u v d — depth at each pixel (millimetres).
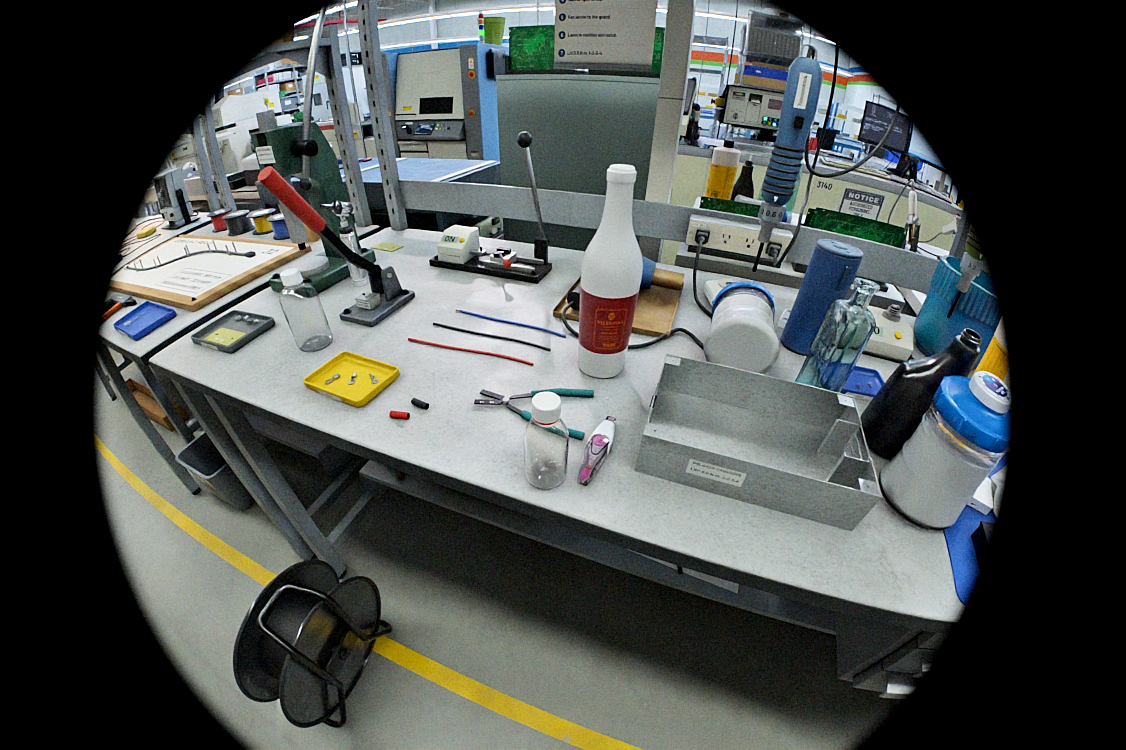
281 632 822
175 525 1358
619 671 1071
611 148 1159
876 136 2392
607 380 602
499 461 477
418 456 482
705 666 1075
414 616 1177
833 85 599
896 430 454
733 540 400
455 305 780
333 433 510
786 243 782
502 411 546
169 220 1340
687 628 1160
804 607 911
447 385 588
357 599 971
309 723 813
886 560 375
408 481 1198
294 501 1000
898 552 381
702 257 1004
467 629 1154
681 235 901
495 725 964
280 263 950
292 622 839
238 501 1388
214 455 1451
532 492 444
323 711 870
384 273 732
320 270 830
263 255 970
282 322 732
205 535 1339
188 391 795
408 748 910
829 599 356
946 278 596
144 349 669
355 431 512
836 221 875
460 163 1640
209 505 1441
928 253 1206
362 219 1162
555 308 754
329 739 905
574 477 460
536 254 898
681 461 432
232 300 820
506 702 1007
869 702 951
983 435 308
